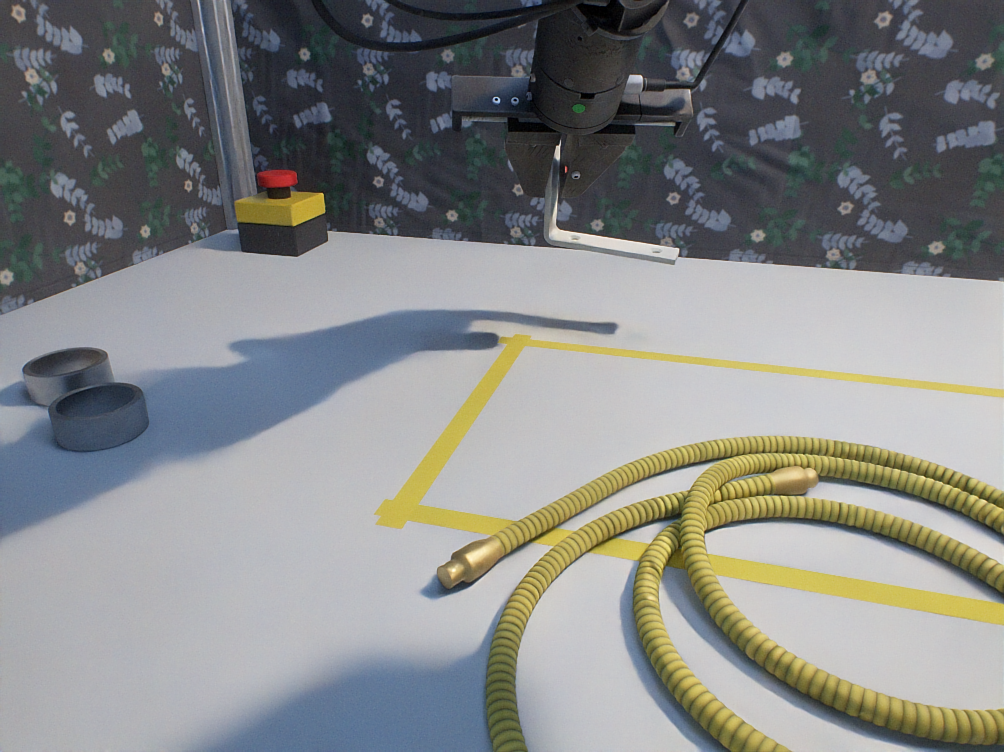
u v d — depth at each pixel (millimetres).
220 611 289
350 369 501
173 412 443
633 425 430
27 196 608
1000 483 376
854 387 479
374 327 575
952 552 313
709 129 707
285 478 377
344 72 780
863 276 705
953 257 696
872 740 237
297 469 385
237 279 687
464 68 745
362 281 683
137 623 283
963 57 630
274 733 239
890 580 308
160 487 369
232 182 845
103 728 240
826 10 642
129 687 255
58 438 401
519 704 249
